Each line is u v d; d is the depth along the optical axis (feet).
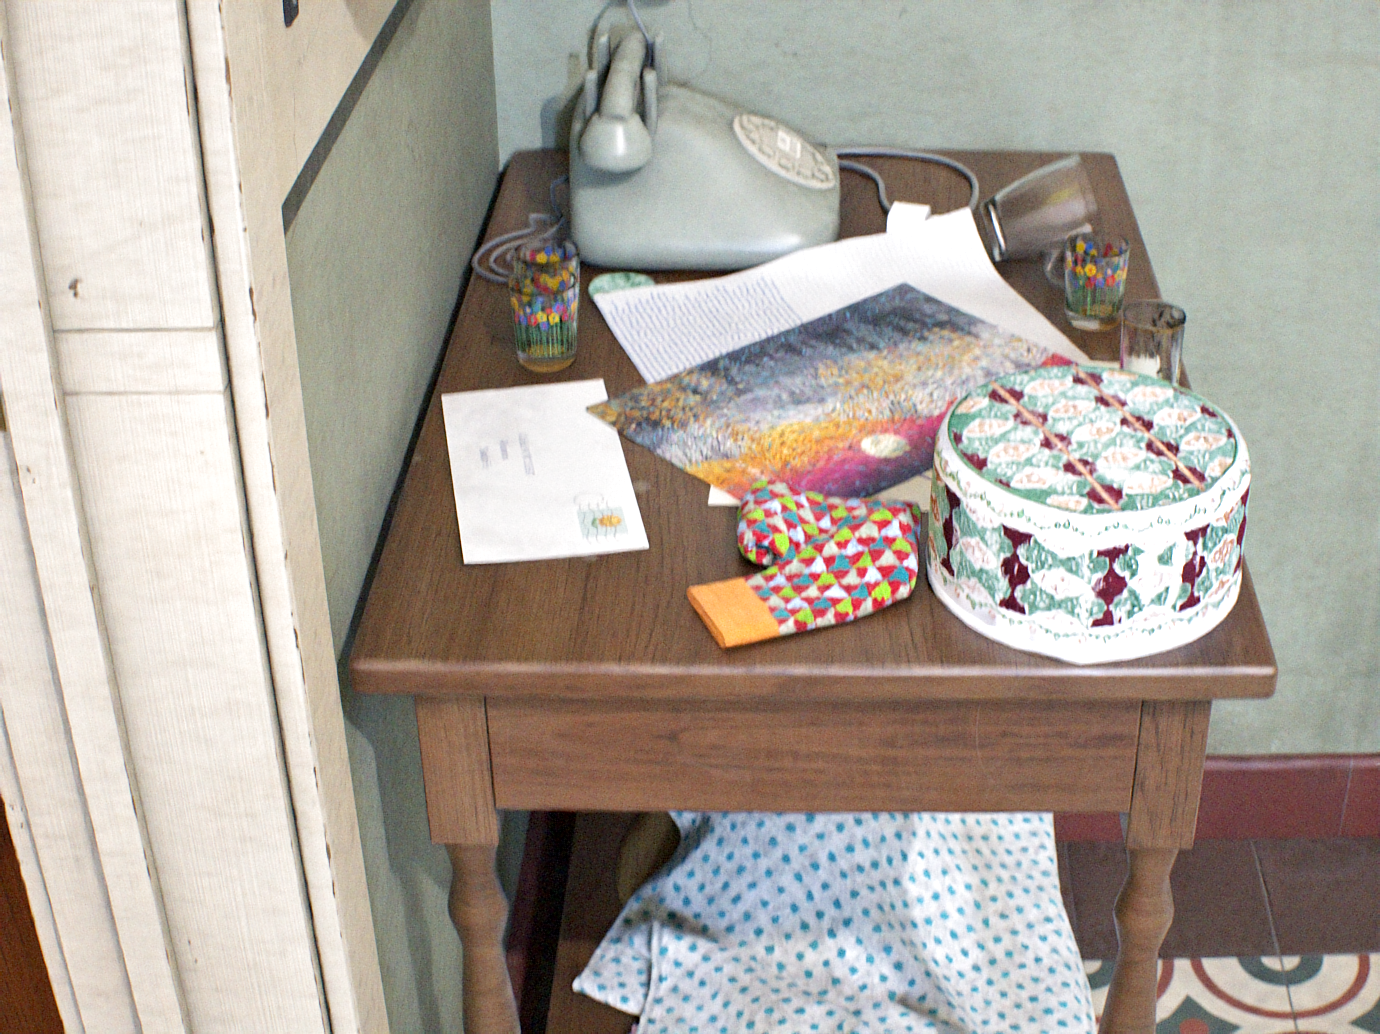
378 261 4.520
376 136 4.469
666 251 5.370
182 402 3.327
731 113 5.612
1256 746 7.217
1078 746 4.123
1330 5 5.913
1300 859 7.249
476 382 4.932
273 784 3.698
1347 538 6.792
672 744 4.157
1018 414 4.121
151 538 3.456
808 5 6.000
